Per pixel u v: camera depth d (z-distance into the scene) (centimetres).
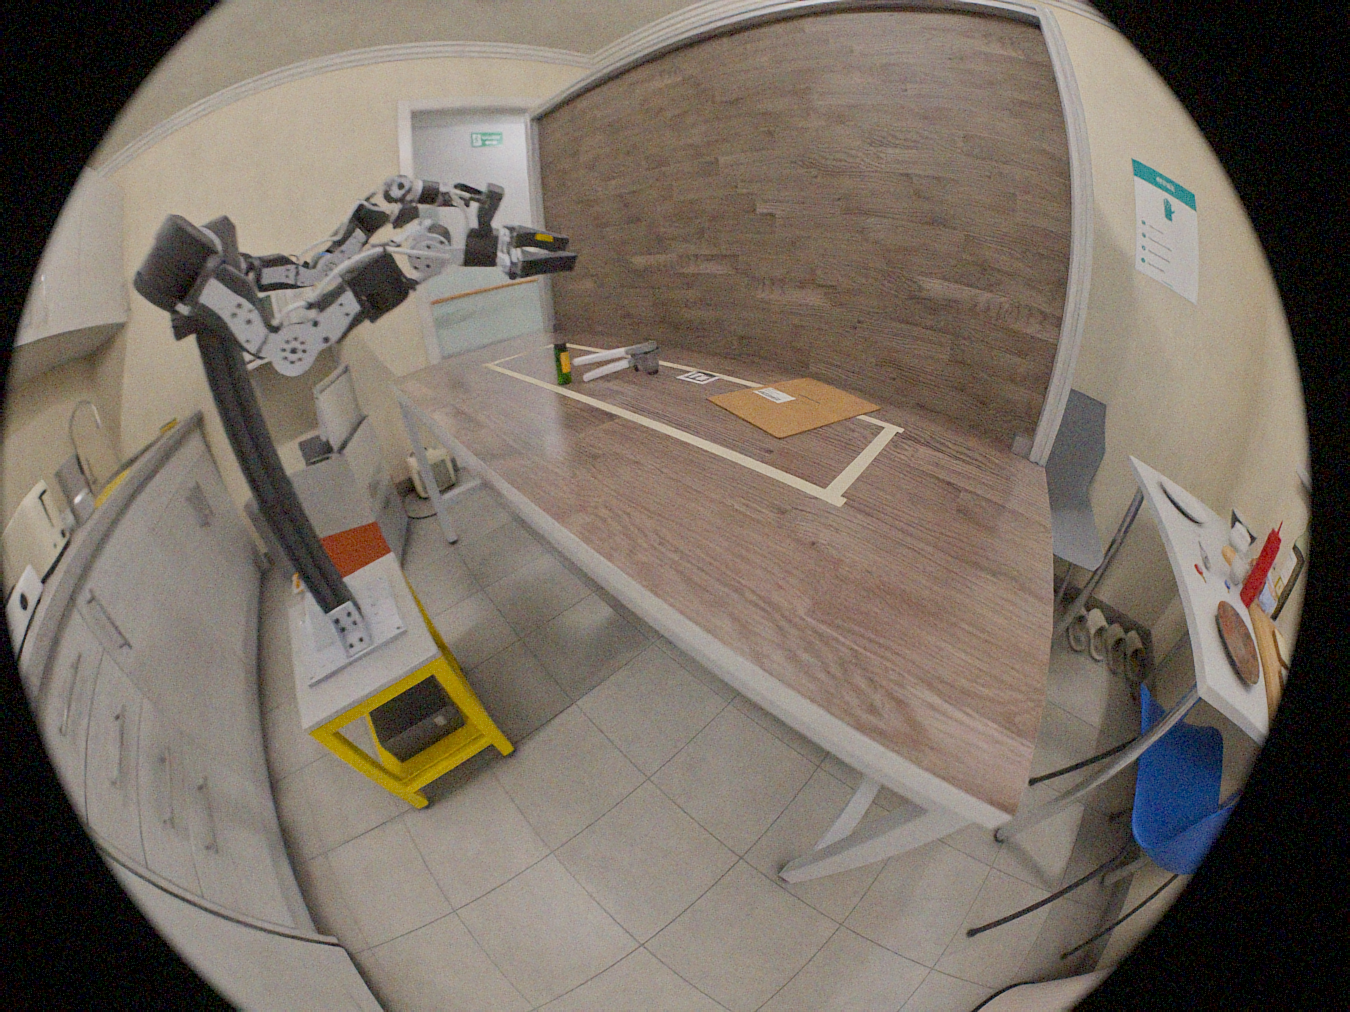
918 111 39.6
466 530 168.0
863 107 46.5
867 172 55.0
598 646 117.1
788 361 91.4
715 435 63.8
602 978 39.9
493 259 43.8
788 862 61.2
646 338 123.1
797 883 56.4
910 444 59.6
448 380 106.5
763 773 81.1
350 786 71.0
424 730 70.6
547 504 50.0
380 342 158.5
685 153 80.0
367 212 51.6
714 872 61.5
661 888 59.1
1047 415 48.3
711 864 63.2
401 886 51.3
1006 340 51.8
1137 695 55.3
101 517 25.7
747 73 56.2
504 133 234.2
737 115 65.1
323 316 32.2
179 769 26.0
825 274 74.0
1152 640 63.7
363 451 132.2
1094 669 75.2
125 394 59.5
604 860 64.9
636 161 91.0
